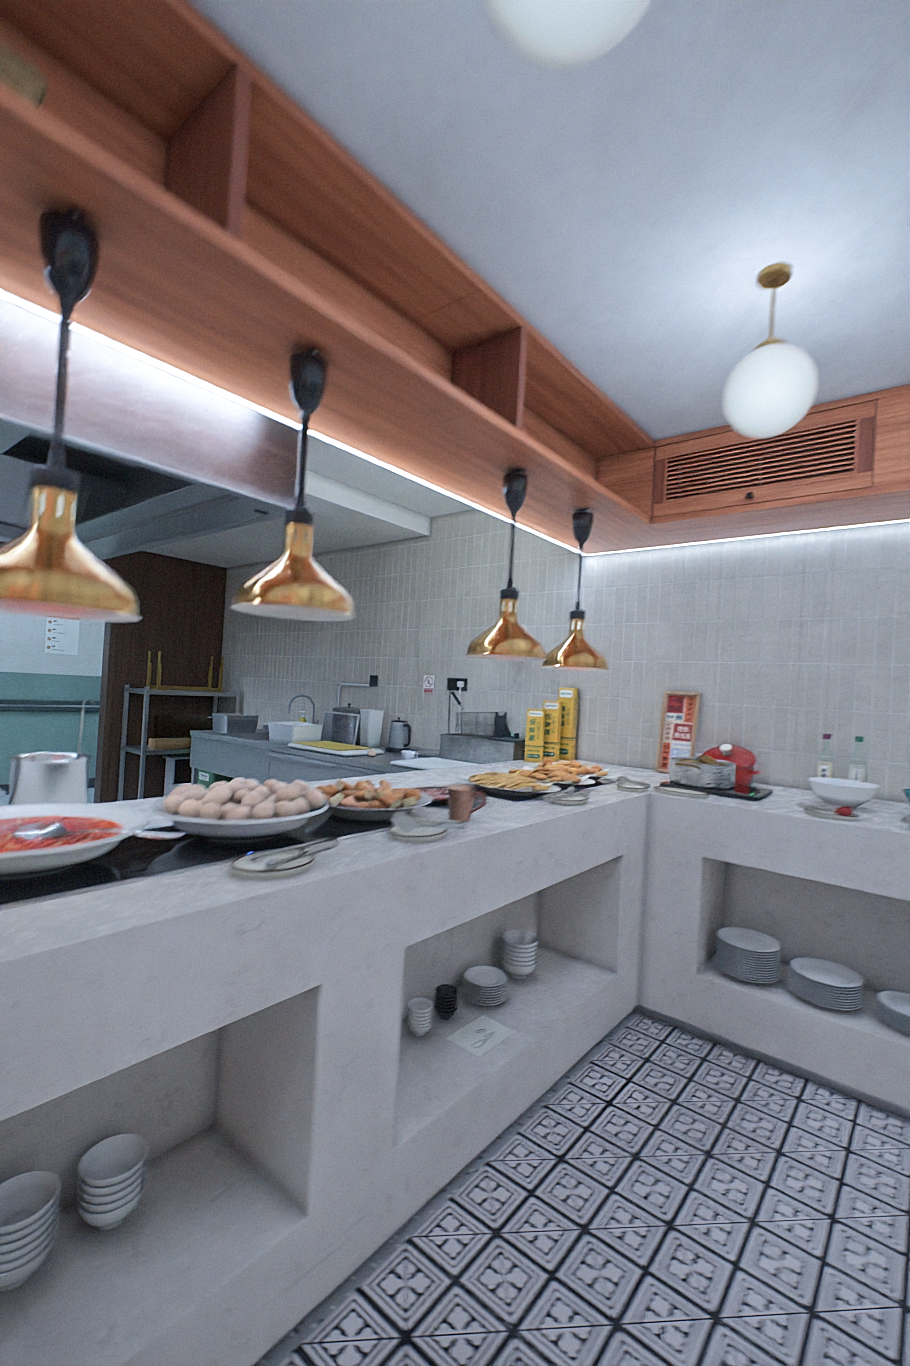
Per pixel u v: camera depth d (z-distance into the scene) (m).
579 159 1.373
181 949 0.943
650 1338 1.197
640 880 2.390
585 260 1.690
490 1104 1.627
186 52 1.156
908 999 2.044
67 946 0.819
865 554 2.672
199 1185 1.216
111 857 1.206
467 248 1.670
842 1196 1.573
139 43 1.144
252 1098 1.289
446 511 4.165
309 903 1.132
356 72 1.205
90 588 1.027
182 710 5.803
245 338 1.468
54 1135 1.132
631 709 3.327
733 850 2.217
